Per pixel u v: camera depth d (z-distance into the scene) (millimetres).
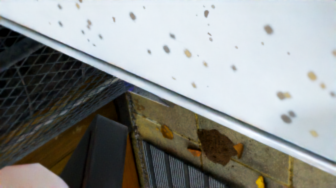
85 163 64
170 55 165
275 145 153
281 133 149
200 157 1948
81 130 1946
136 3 163
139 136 2149
